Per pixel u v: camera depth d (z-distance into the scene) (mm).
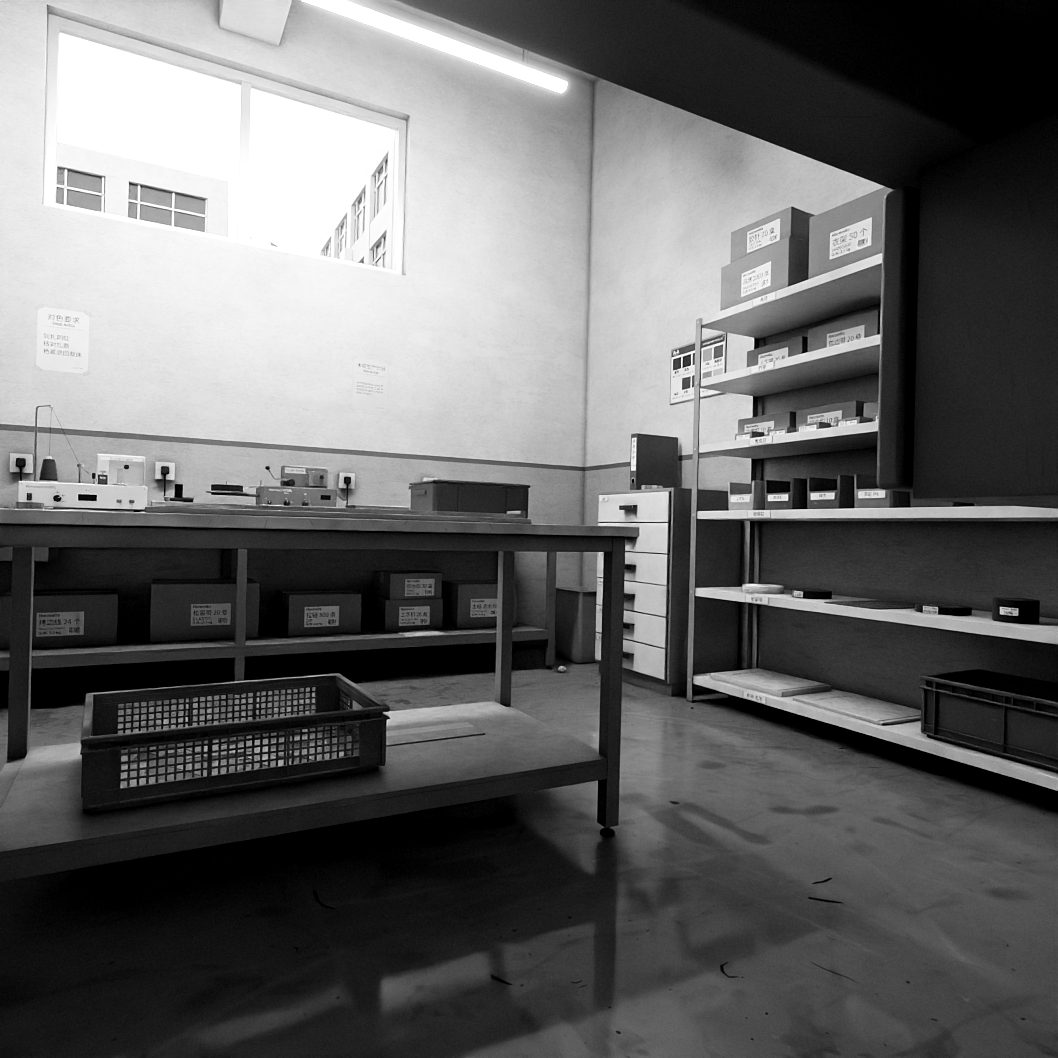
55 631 3056
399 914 1427
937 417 276
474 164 4470
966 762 2200
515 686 3530
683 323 4013
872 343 2515
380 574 3915
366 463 4170
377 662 4065
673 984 1227
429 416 4348
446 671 3858
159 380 3664
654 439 3898
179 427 3709
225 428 3813
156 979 1207
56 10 3464
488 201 4517
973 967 1297
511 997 1182
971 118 260
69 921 1374
